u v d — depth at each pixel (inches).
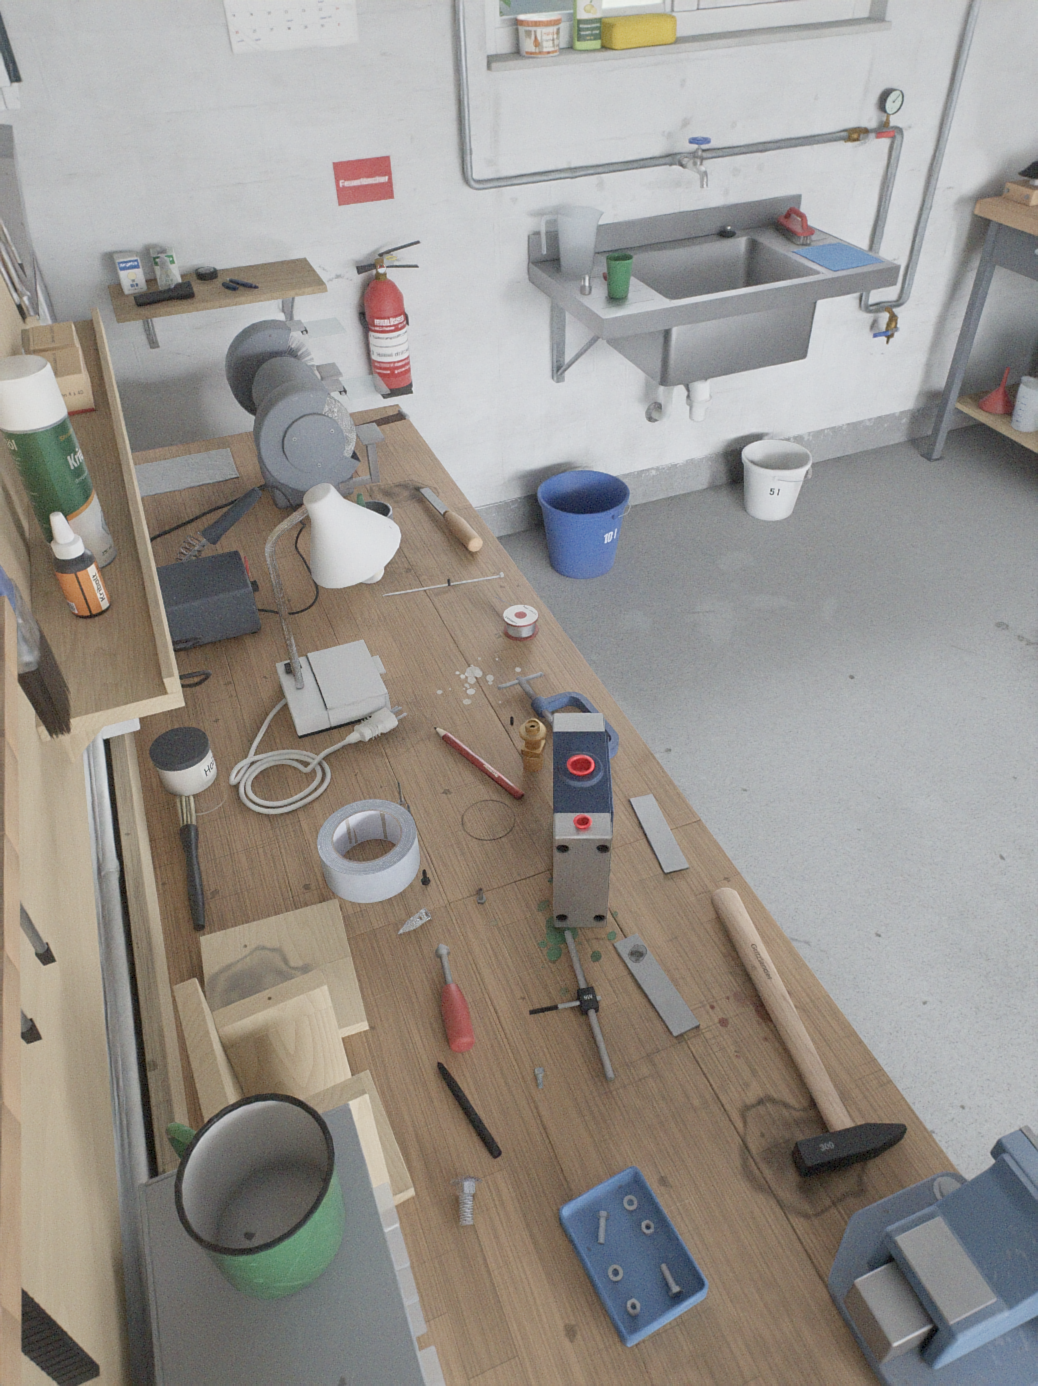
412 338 110.11
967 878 86.07
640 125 105.34
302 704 51.24
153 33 85.18
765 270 113.49
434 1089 36.55
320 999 31.38
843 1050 37.32
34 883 24.68
